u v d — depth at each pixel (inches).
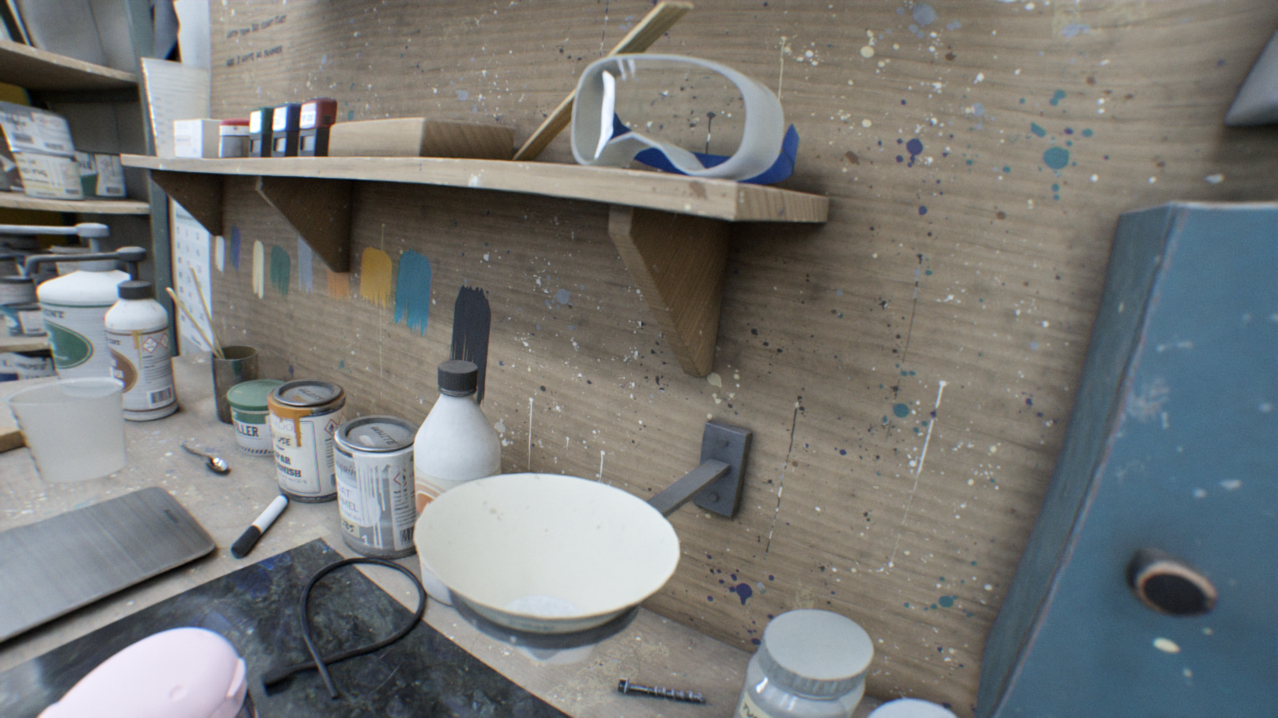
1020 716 12.22
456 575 13.67
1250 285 9.09
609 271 23.47
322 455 28.84
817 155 18.59
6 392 35.31
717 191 13.21
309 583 22.62
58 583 19.42
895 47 16.52
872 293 18.42
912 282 17.68
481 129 21.68
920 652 18.97
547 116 23.87
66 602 18.64
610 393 24.36
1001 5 14.57
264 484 29.74
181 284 54.64
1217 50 12.53
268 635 19.39
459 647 21.33
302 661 18.62
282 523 26.73
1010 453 16.65
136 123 57.91
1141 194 13.59
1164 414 9.96
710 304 20.51
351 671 18.78
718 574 23.05
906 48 16.35
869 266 18.33
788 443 20.73
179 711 12.44
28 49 45.45
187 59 47.27
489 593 14.60
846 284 18.83
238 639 18.83
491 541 15.42
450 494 15.07
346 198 31.59
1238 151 12.57
